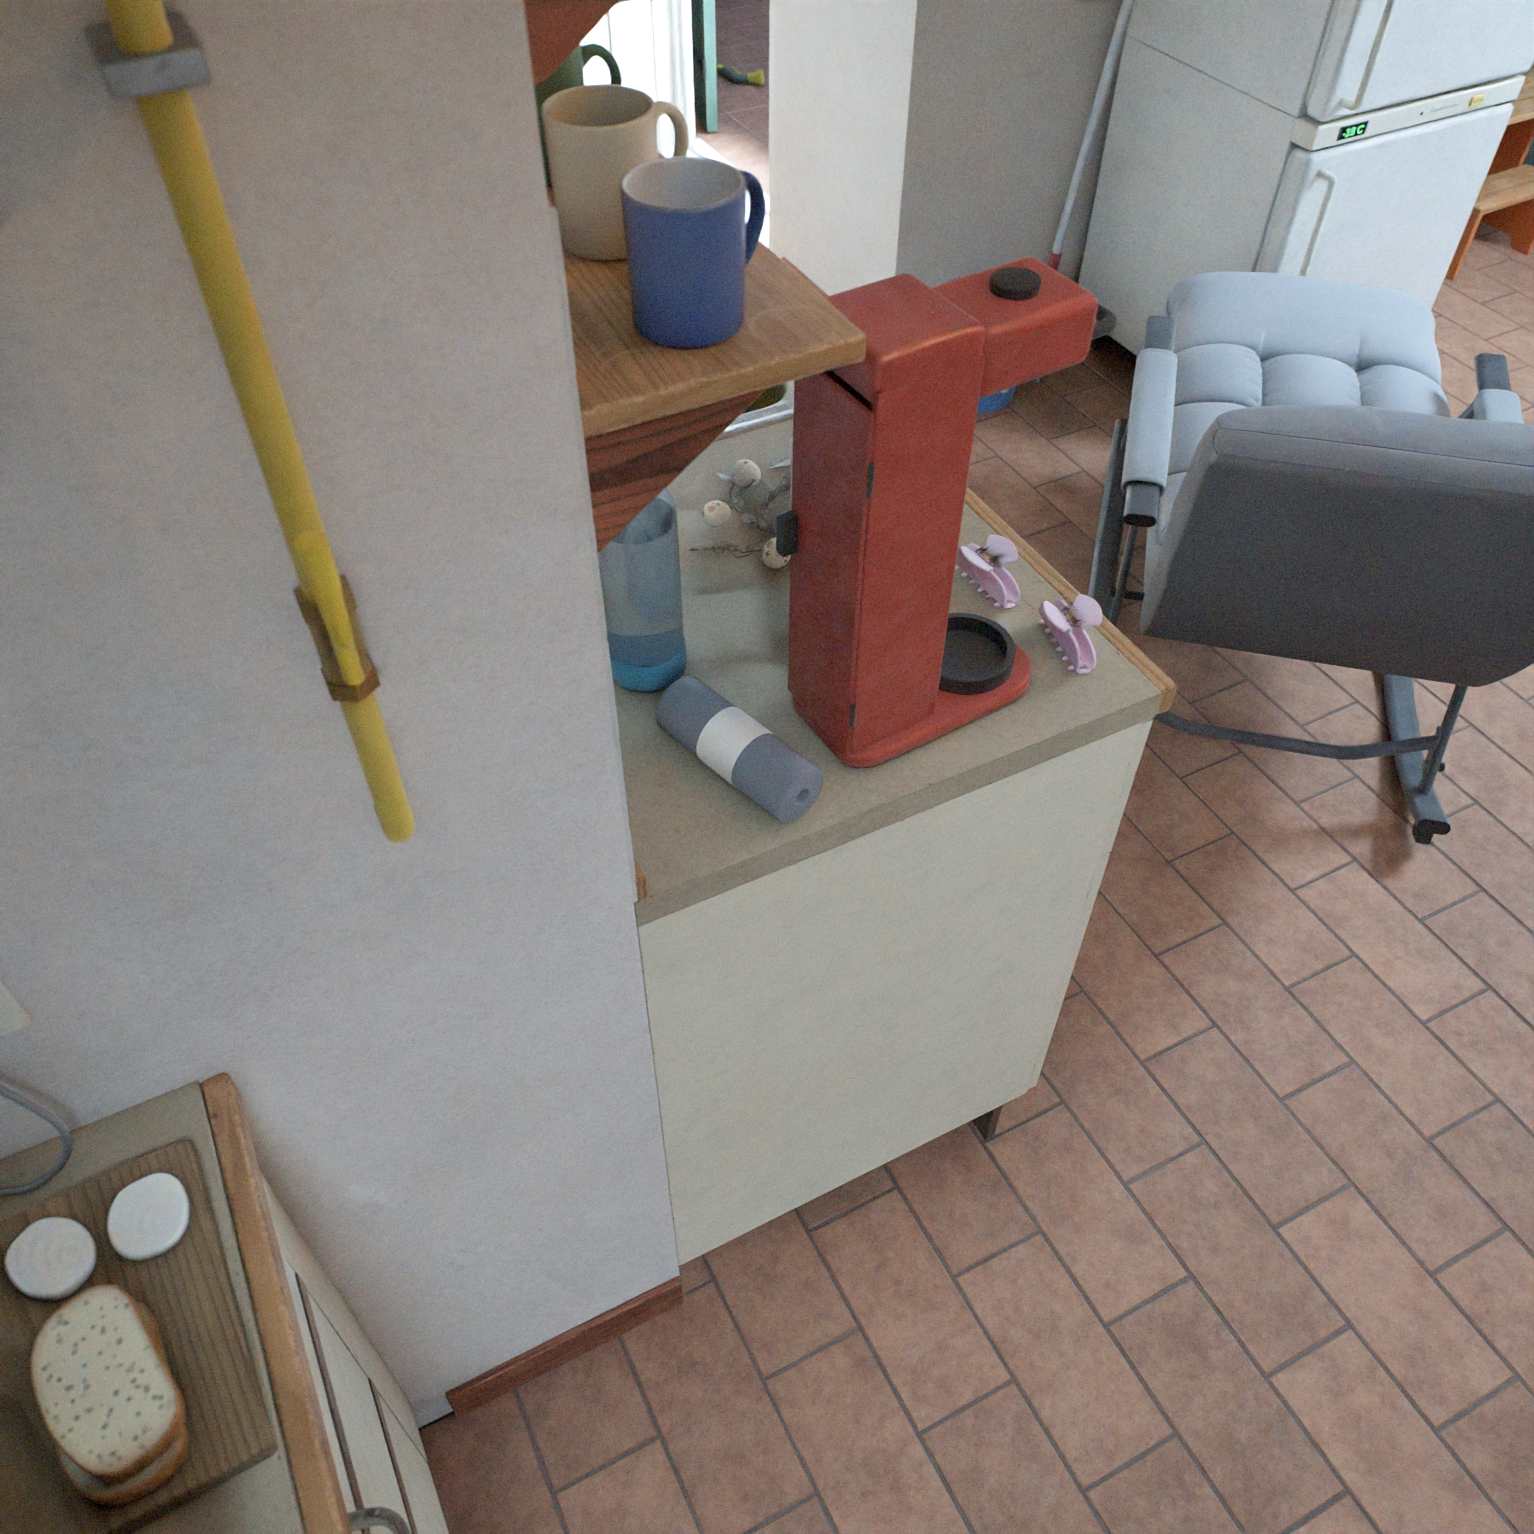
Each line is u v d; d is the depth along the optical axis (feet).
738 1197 5.370
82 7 1.705
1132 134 10.028
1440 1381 5.540
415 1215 4.238
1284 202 8.948
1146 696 4.186
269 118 1.894
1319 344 8.239
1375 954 7.033
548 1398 5.522
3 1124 3.055
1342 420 5.306
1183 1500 5.239
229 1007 3.146
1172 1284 5.834
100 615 2.298
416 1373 5.068
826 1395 5.522
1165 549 6.399
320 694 2.639
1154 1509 5.218
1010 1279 5.851
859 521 3.276
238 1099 3.291
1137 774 7.950
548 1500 5.258
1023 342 3.187
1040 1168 6.212
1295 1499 5.238
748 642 4.380
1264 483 5.422
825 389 3.171
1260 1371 5.581
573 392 2.439
